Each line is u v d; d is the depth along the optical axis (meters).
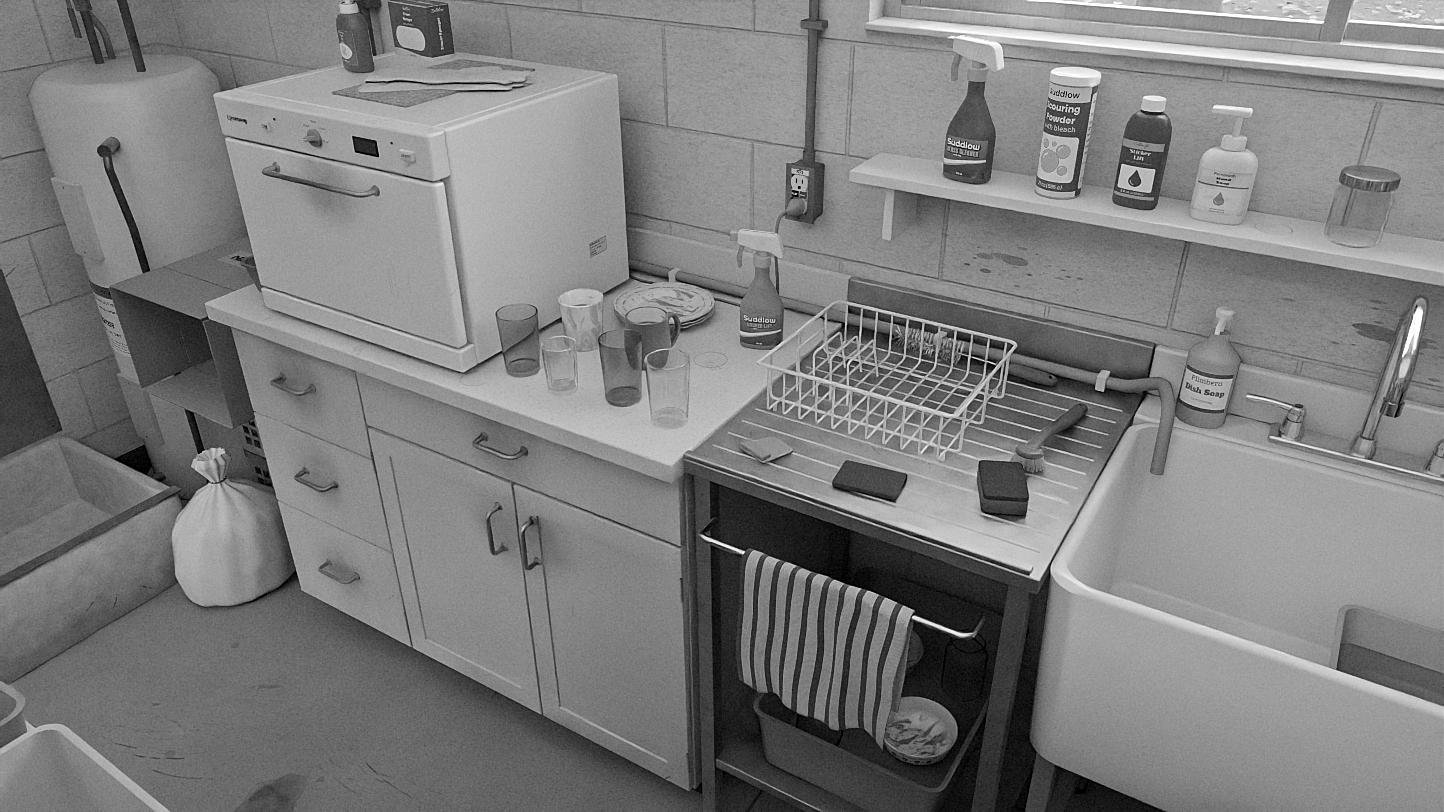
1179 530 1.751
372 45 2.422
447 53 2.136
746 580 1.586
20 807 1.196
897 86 1.819
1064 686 1.434
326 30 2.536
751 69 1.958
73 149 2.495
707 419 1.733
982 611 2.122
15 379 2.826
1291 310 1.631
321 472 2.273
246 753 2.273
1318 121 1.502
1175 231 1.546
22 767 1.189
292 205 1.910
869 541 2.304
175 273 2.498
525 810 2.137
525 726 2.333
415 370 1.893
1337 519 1.605
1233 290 1.664
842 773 1.843
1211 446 1.665
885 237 1.832
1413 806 1.231
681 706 1.931
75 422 2.999
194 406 2.504
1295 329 1.640
